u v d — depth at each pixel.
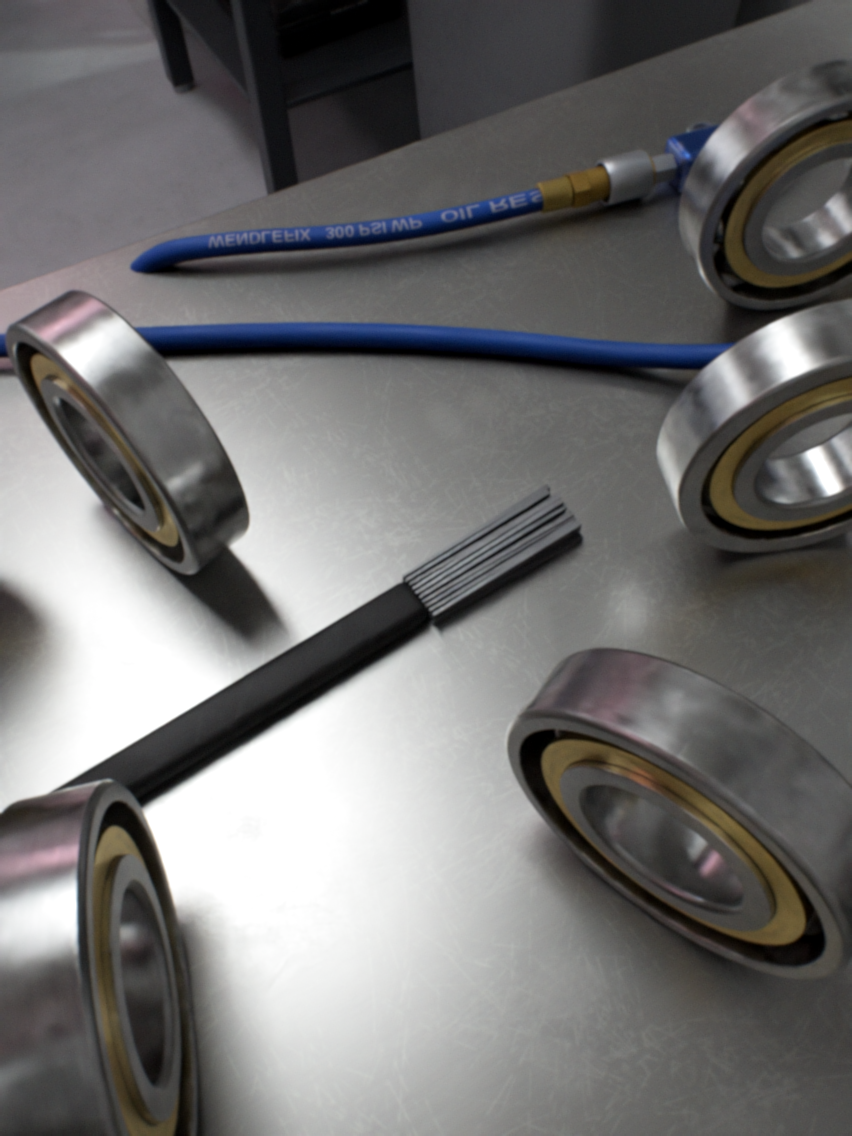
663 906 0.354
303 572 0.447
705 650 0.420
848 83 0.436
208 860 0.376
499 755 0.396
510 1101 0.329
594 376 0.508
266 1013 0.346
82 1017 0.238
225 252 0.551
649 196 0.587
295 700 0.408
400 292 0.547
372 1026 0.343
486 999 0.346
